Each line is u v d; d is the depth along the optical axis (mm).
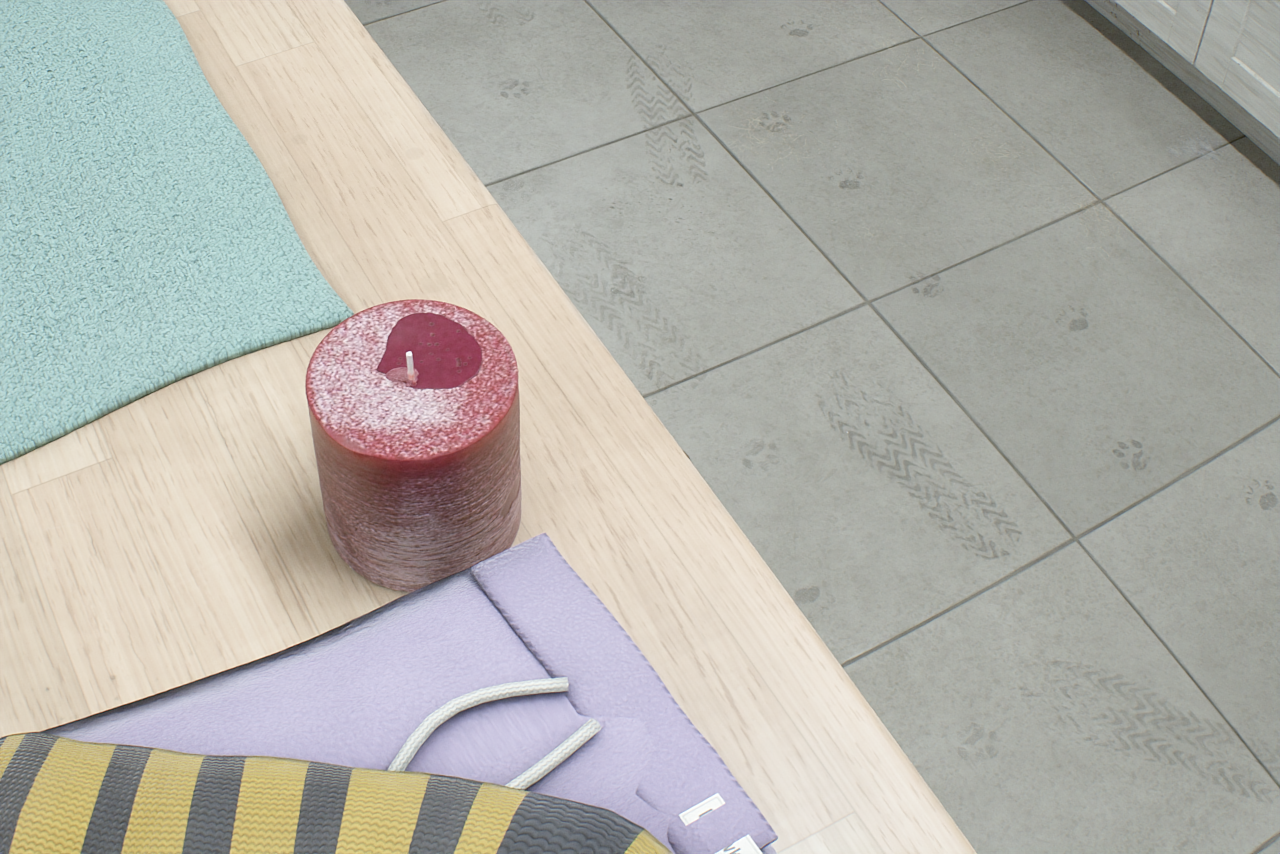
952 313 1829
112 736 450
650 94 2145
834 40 2221
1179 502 1608
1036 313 1822
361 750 437
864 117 2095
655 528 555
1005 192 1978
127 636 530
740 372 1780
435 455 486
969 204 1964
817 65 2180
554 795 421
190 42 775
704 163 2039
